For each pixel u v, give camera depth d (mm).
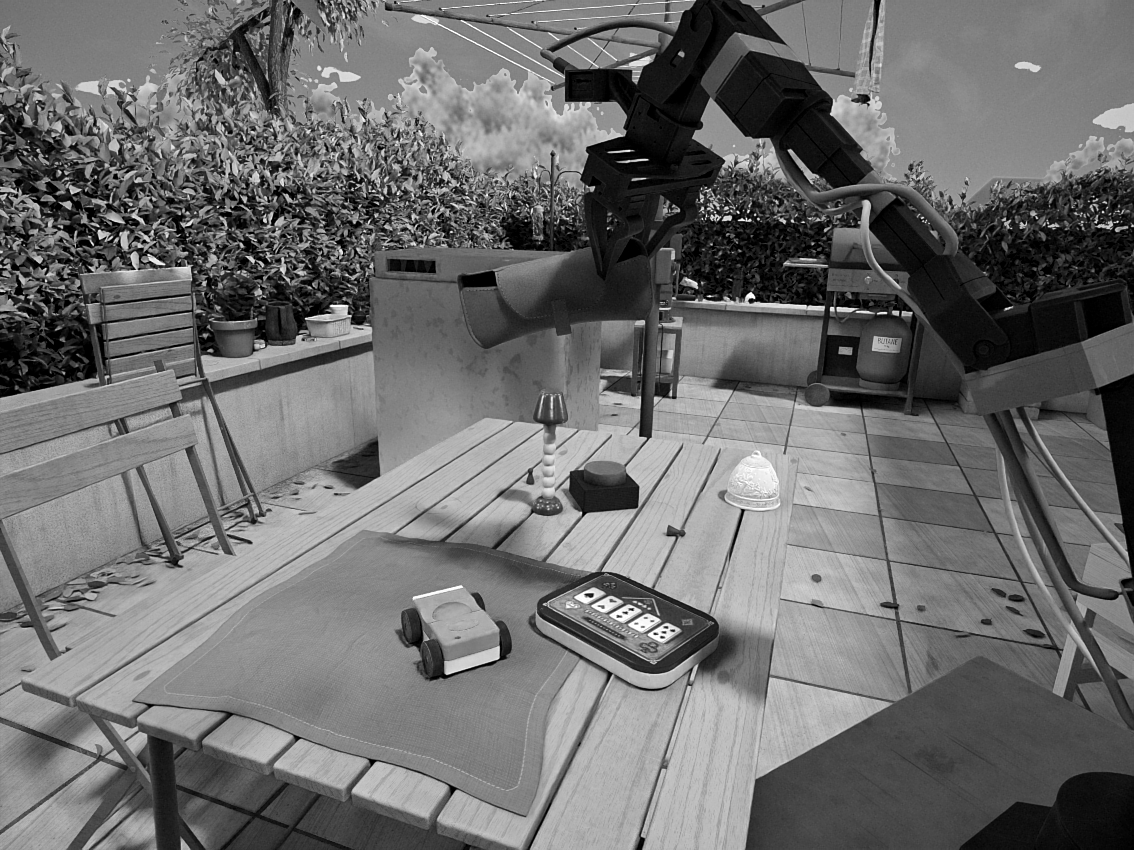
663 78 532
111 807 1127
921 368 4719
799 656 1877
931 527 2709
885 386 4401
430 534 883
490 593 744
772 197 5158
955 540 2598
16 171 2351
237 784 1409
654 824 465
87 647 637
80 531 2178
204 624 678
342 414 3357
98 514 2229
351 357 3371
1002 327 410
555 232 5751
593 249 622
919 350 4208
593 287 645
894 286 459
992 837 540
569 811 474
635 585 725
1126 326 389
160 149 2819
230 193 3130
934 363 4684
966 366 426
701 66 563
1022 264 4771
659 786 1434
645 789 494
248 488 2834
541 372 2456
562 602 686
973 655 1897
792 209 5113
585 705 578
